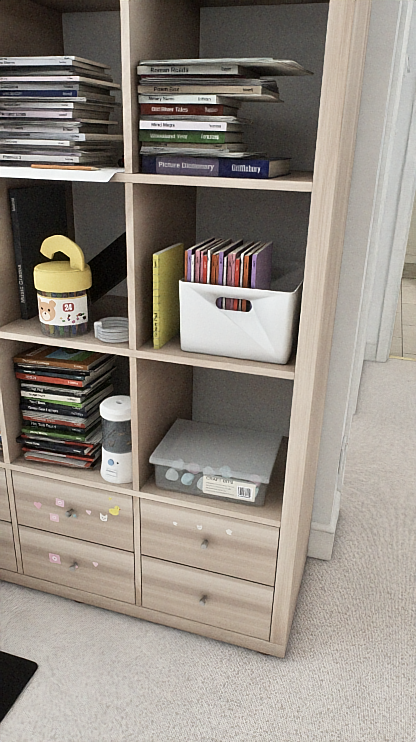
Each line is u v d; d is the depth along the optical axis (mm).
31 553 1516
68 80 1071
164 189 1220
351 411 1731
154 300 1164
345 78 897
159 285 1155
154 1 1049
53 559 1497
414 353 3403
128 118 1026
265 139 1351
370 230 1445
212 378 1622
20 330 1294
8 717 1223
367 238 1360
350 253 1384
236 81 971
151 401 1323
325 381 1414
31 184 1348
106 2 1250
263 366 1127
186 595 1398
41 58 1089
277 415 1601
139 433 1278
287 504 1212
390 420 2575
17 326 1320
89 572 1474
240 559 1307
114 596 1477
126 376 1709
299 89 1291
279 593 1304
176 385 1483
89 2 1254
